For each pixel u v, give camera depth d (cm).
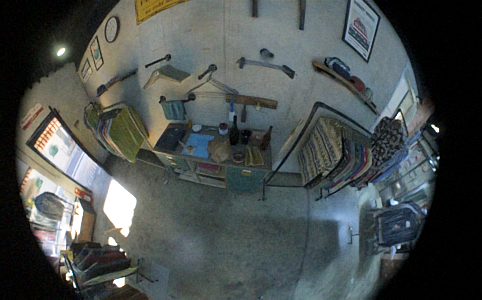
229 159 93.5
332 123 54.5
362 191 105.9
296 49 42.9
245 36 45.6
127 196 132.2
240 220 128.1
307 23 21.3
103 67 45.9
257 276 66.3
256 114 97.9
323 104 42.9
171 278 54.4
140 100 99.1
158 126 133.5
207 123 117.2
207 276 68.3
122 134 89.0
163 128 135.2
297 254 79.4
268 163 90.6
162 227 112.7
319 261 53.8
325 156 62.0
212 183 153.9
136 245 78.1
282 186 142.1
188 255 90.1
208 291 47.1
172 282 48.9
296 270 58.4
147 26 30.0
